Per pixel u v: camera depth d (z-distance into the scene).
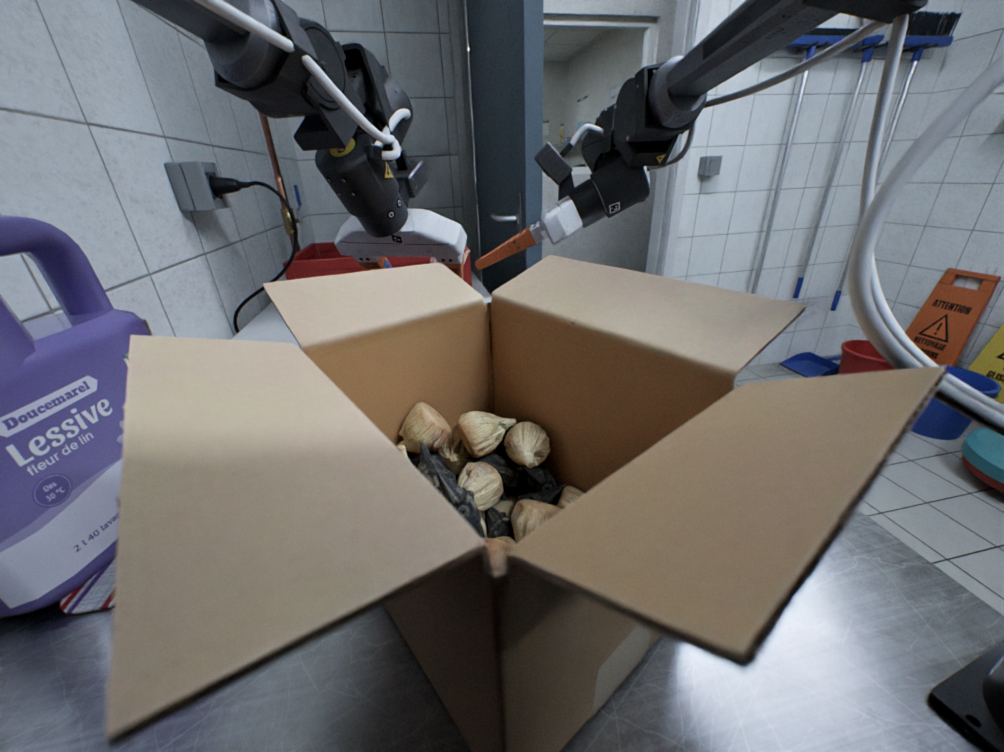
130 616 0.082
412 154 1.674
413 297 0.317
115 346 0.323
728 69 0.328
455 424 0.365
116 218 0.578
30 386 0.265
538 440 0.313
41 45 0.490
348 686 0.234
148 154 0.669
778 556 0.077
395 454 0.149
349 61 0.350
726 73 0.336
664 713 0.216
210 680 0.074
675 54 1.819
